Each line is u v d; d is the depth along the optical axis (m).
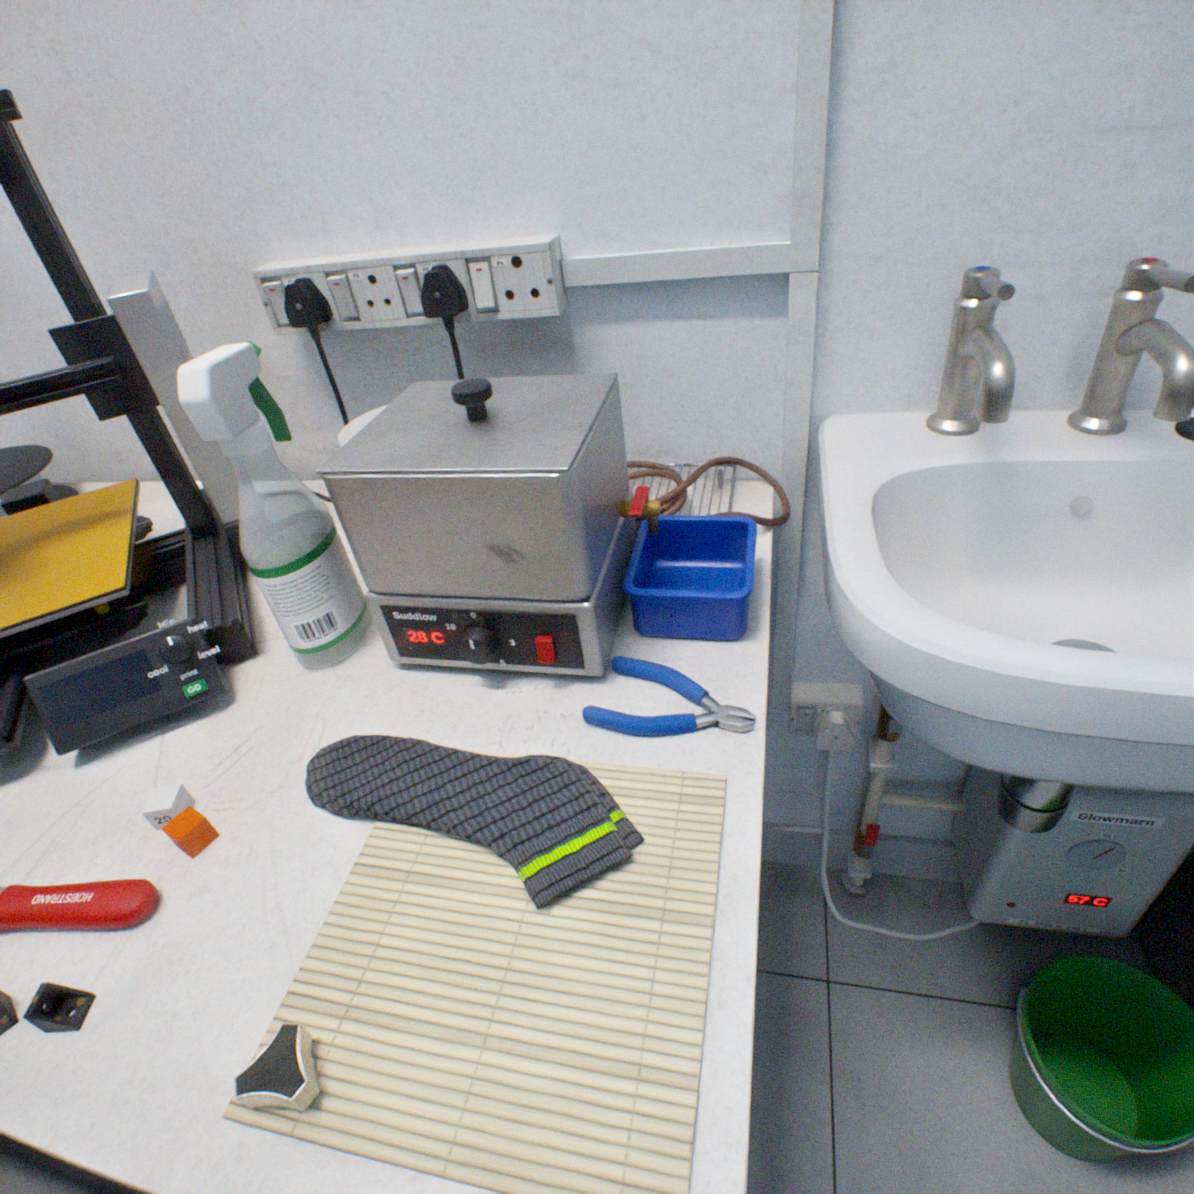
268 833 0.439
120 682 0.504
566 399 0.491
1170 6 0.451
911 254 0.585
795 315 0.623
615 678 0.516
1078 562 0.609
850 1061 0.926
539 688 0.517
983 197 0.549
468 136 0.599
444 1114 0.301
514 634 0.494
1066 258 0.563
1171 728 0.378
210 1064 0.332
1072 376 0.618
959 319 0.565
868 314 0.622
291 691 0.546
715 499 0.707
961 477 0.587
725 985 0.335
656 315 0.663
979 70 0.501
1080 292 0.576
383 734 0.497
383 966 0.357
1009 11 0.477
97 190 0.698
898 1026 0.952
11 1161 0.920
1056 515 0.593
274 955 0.373
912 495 0.593
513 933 0.364
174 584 0.685
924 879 1.117
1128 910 0.826
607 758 0.457
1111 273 0.562
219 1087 0.323
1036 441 0.589
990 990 0.974
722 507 0.693
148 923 0.396
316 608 0.531
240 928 0.388
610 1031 0.320
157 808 0.440
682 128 0.563
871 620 0.439
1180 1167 0.781
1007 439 0.598
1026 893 0.846
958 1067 0.905
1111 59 0.480
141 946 0.385
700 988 0.331
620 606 0.552
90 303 0.543
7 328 0.830
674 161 0.579
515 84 0.568
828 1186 0.823
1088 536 0.596
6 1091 0.328
